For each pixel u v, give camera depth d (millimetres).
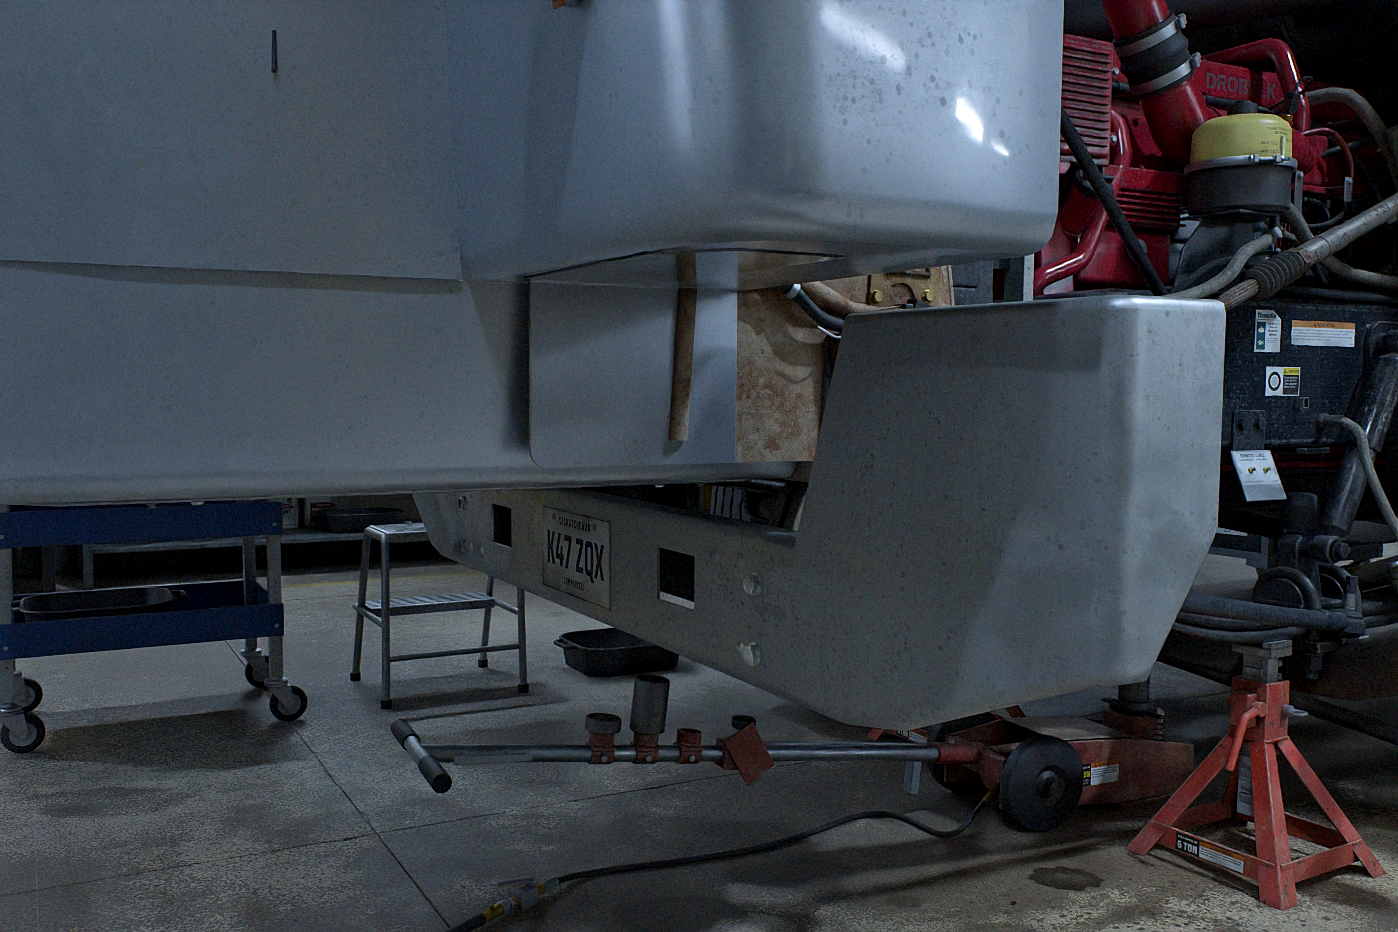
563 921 2141
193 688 3746
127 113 1197
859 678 1442
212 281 1272
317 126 1274
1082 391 1158
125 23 1179
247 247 1271
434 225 1351
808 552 1525
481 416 1429
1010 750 2695
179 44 1203
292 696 3375
